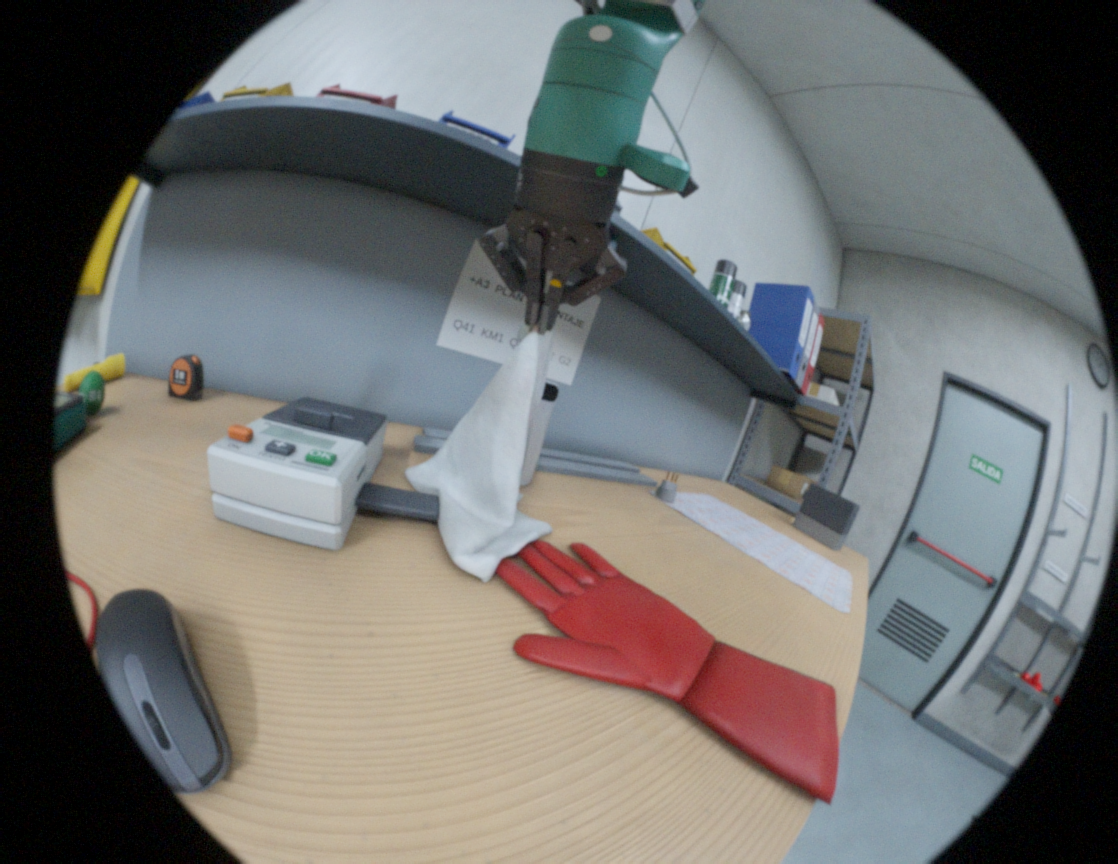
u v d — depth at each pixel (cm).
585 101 9.3
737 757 10.2
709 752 10.7
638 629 19.1
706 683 15.3
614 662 15.8
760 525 65.8
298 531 14.4
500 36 21.4
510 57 26.9
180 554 6.2
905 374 123.0
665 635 18.9
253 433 13.3
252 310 26.1
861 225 117.1
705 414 98.4
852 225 123.5
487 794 6.7
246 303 24.8
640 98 9.5
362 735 6.7
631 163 13.3
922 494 112.6
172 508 7.5
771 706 13.3
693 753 10.7
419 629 14.3
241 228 18.0
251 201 16.6
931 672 70.8
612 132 11.2
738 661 17.9
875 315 138.4
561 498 43.4
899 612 107.8
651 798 7.8
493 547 25.1
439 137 19.7
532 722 11.2
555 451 65.3
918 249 93.4
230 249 18.2
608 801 7.5
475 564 20.6
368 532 20.1
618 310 66.3
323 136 13.9
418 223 37.8
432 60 20.0
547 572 23.5
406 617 14.6
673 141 56.7
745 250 87.9
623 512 46.3
